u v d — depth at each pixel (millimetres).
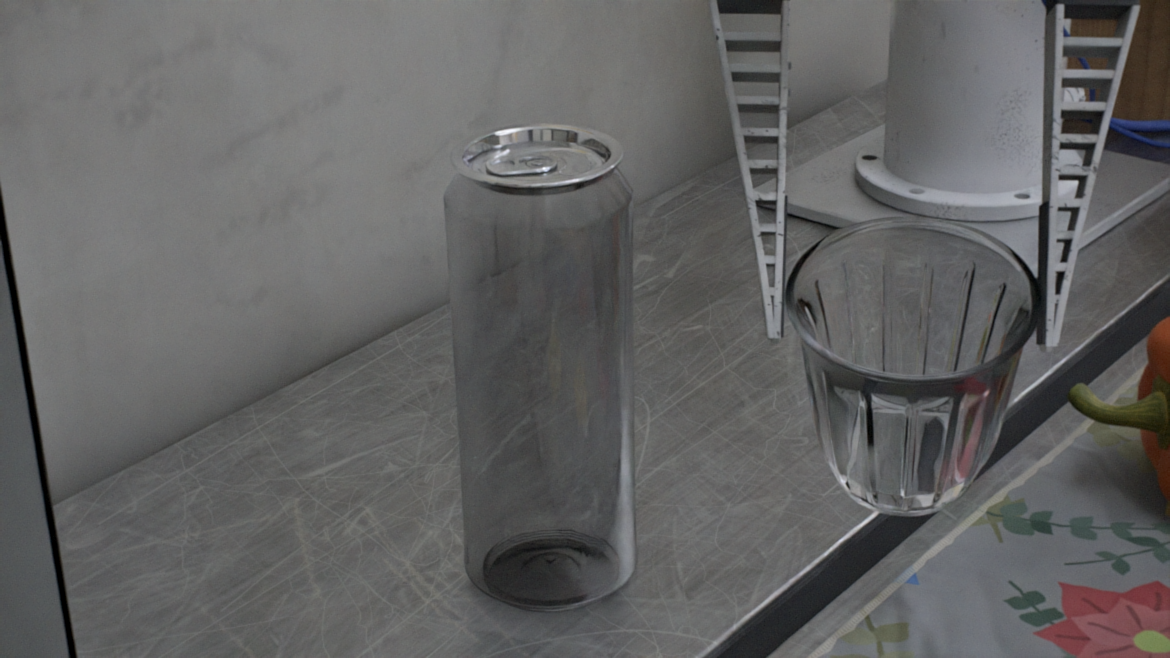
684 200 1091
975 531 770
